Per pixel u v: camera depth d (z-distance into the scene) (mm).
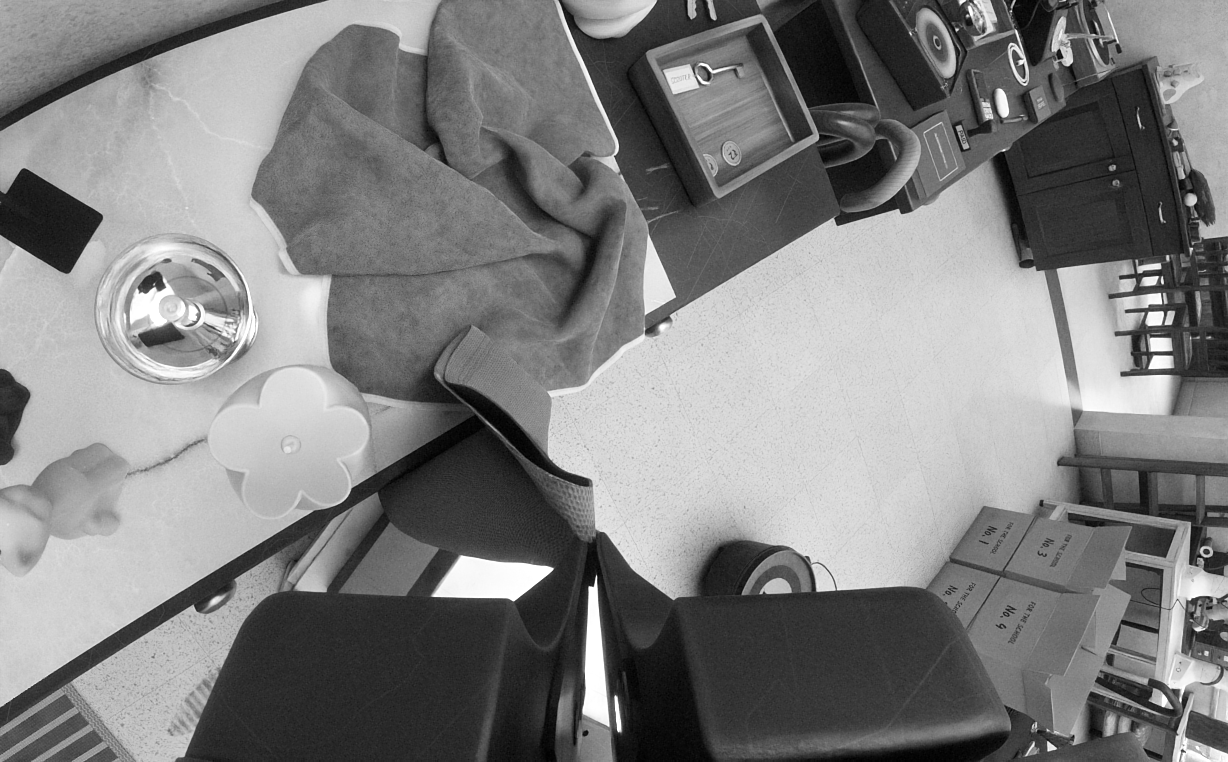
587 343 348
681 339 1456
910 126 737
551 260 352
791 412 1659
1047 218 2225
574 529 129
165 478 256
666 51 370
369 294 303
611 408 1356
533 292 342
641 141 395
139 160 247
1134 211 1880
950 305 2124
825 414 1736
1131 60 1809
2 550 147
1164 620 1883
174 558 257
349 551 932
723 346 1526
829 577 1759
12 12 168
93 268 238
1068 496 2856
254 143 275
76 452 230
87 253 236
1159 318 4169
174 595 257
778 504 1636
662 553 1432
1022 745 1732
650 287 397
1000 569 1939
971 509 2230
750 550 1397
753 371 1581
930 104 719
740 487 1560
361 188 291
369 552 856
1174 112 1762
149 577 251
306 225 283
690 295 416
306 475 203
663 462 1431
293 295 287
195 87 258
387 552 870
